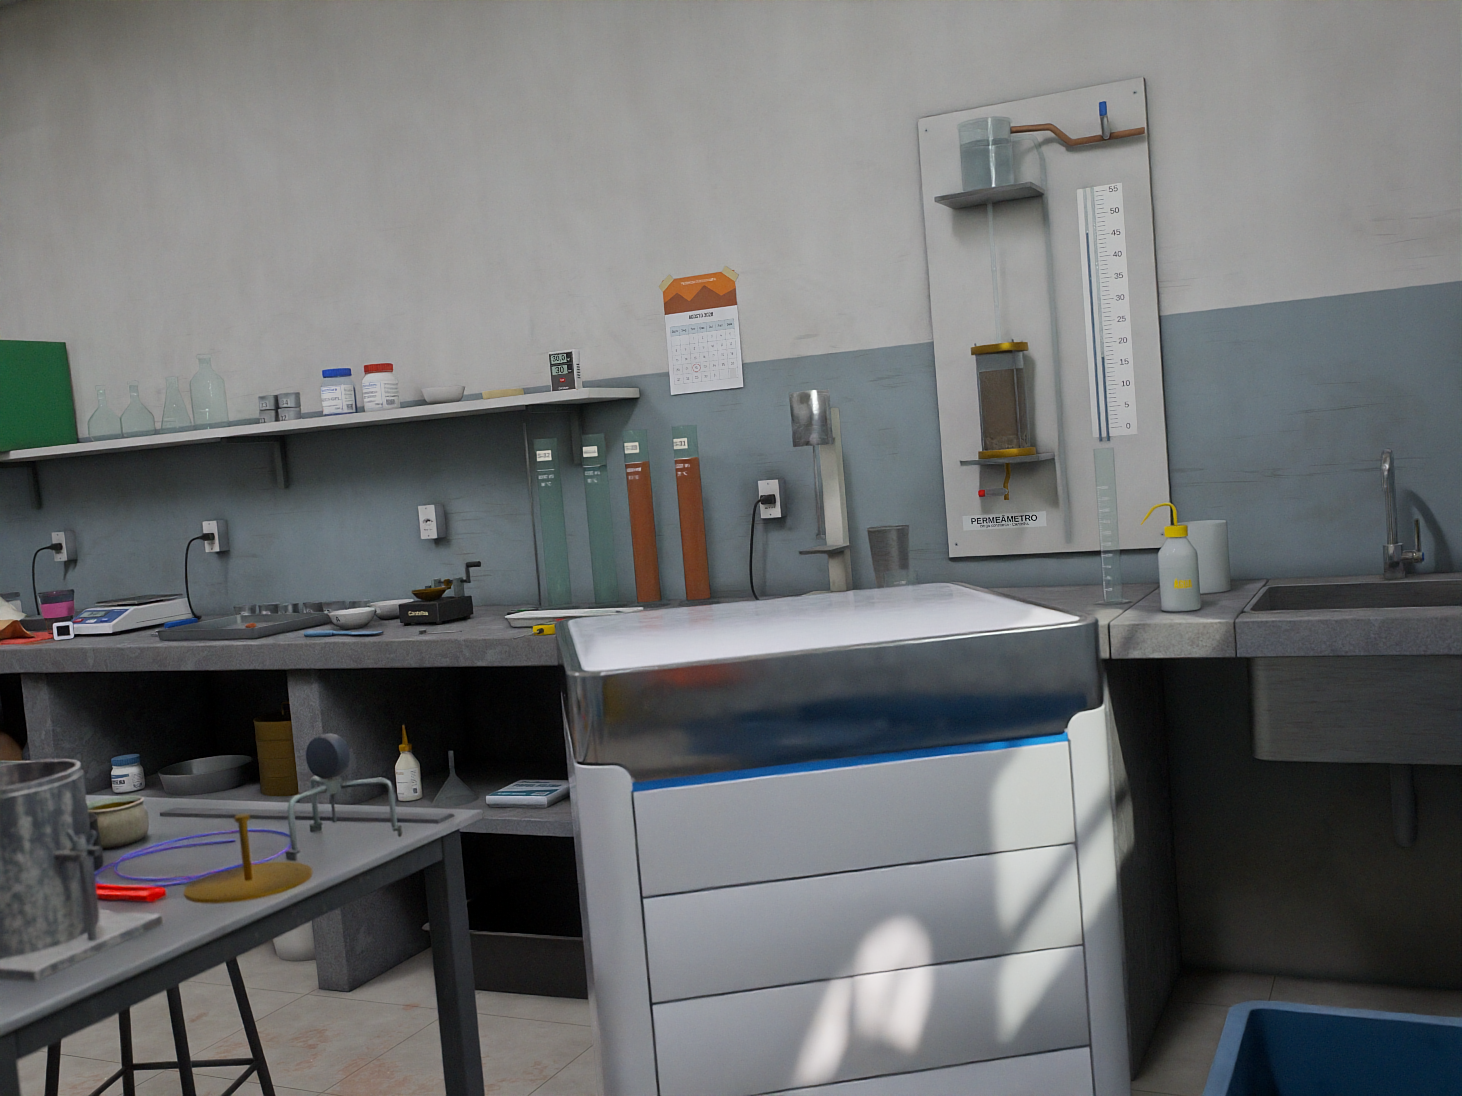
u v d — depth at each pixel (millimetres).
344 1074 3145
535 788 3570
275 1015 3533
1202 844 3302
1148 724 3104
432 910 2017
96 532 4743
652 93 3719
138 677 4299
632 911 1918
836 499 3420
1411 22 2964
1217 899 3299
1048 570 3394
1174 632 2646
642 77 3727
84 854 1535
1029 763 1990
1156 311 3215
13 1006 1402
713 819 1928
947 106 3392
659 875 1921
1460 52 2931
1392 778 2780
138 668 3804
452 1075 2030
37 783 1533
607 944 1926
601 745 1903
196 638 3794
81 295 4667
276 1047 3330
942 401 3447
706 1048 1943
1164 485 3244
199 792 3974
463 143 3983
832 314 3565
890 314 3501
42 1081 3253
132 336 4589
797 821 1945
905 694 1958
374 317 4172
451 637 3366
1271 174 3104
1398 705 2582
